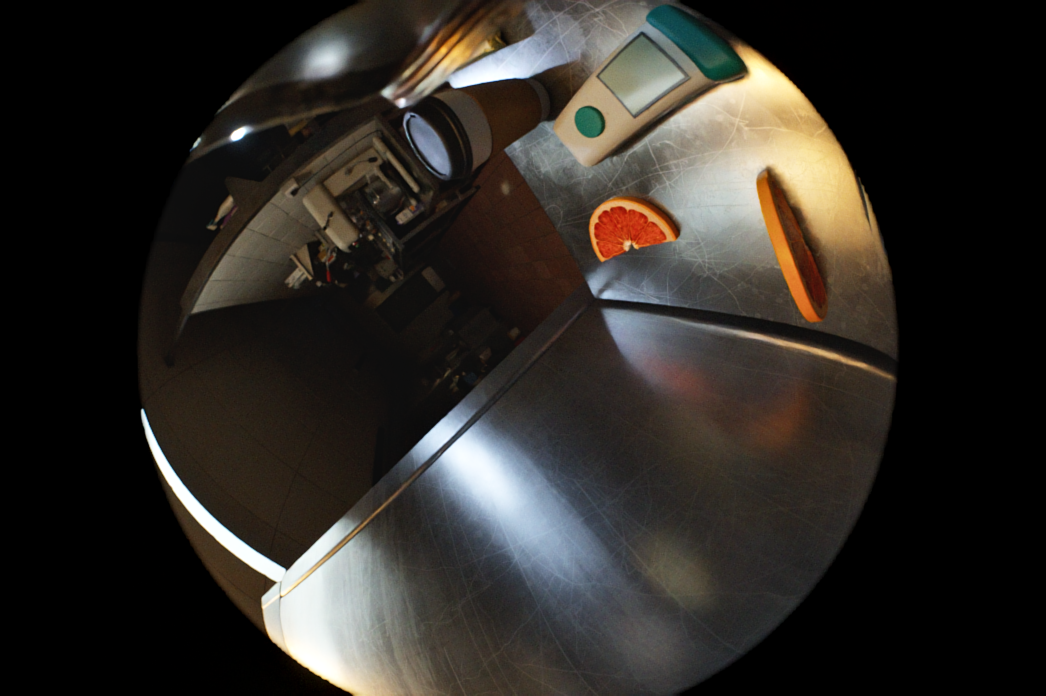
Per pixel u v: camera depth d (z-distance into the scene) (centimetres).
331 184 108.8
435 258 555.6
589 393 22.6
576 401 22.8
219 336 130.1
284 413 167.8
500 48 11.3
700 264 16.5
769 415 10.9
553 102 14.3
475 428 29.1
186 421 60.0
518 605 11.4
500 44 10.7
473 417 31.5
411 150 108.1
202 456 62.0
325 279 205.2
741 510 8.7
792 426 9.3
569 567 12.2
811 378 9.7
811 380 9.6
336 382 299.4
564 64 10.7
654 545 10.5
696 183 12.1
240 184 67.9
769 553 5.8
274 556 67.2
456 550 17.3
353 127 89.3
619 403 19.7
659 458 14.3
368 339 599.1
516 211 178.9
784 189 7.3
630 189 16.5
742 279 14.0
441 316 723.6
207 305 83.2
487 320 462.7
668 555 9.6
